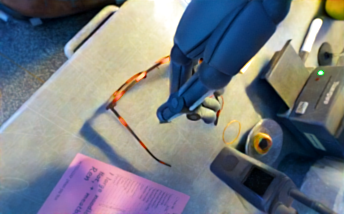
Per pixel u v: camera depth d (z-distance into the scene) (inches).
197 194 12.14
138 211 10.32
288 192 8.62
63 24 33.59
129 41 9.14
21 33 31.05
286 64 13.16
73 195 8.69
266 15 2.88
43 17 26.06
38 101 7.72
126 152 9.67
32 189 7.95
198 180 12.06
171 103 4.41
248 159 10.59
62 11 25.58
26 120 7.60
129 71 9.30
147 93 9.85
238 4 2.95
